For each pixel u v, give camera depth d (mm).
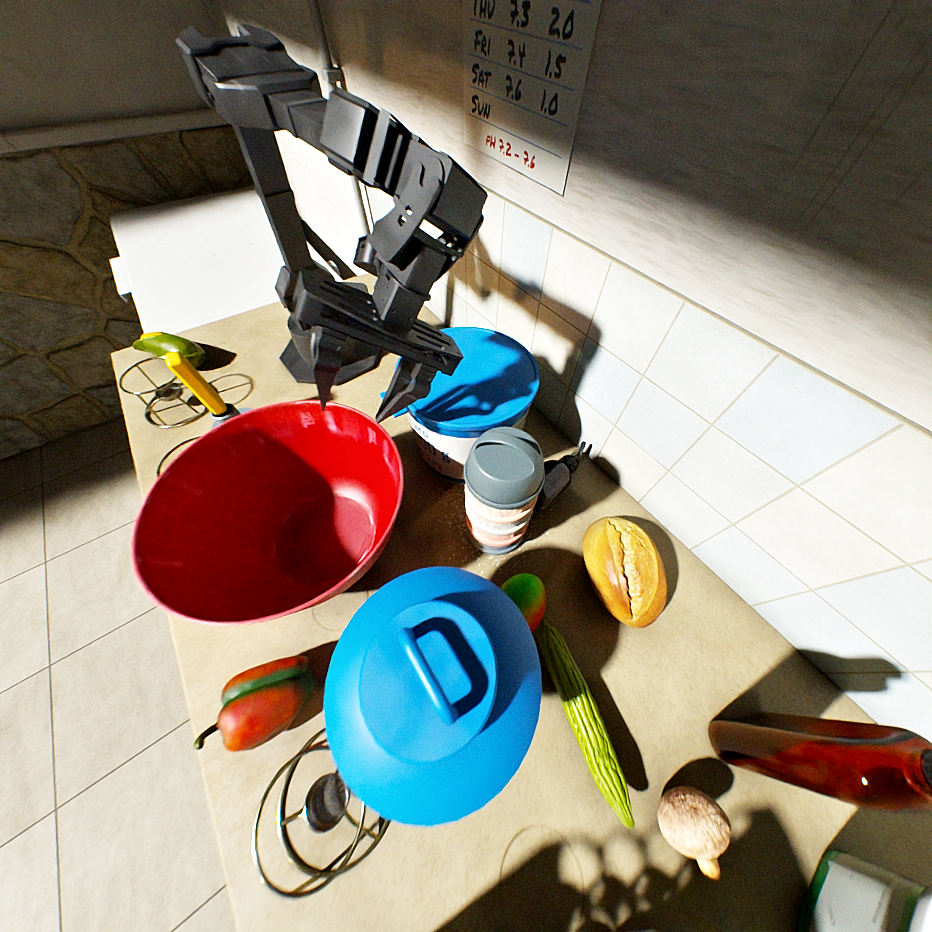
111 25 1044
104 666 1159
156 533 364
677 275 342
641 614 410
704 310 330
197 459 415
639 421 464
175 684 1137
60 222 1224
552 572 484
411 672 243
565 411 588
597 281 410
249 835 333
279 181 453
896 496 280
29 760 1023
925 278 221
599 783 337
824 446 304
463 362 475
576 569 487
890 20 188
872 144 212
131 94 1147
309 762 364
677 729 389
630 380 442
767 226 270
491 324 641
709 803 319
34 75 1026
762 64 232
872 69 200
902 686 352
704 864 317
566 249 423
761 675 420
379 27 509
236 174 1400
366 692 236
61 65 1040
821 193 239
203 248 1063
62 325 1403
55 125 1098
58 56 1028
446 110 482
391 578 473
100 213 1268
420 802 230
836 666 403
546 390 602
